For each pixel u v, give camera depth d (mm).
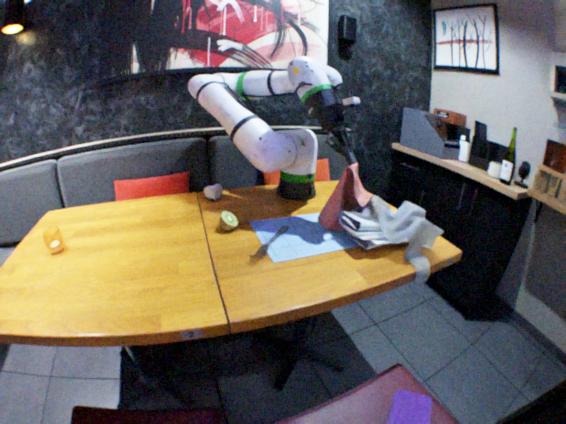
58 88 926
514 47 899
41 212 1008
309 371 1076
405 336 1238
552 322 861
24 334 295
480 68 1205
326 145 1451
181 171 1239
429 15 1433
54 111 969
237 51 1193
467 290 1265
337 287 535
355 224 670
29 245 569
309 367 1098
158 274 542
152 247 641
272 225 781
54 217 760
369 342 1226
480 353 1015
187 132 1244
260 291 519
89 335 351
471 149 1354
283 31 1213
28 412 529
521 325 1100
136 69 1051
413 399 493
